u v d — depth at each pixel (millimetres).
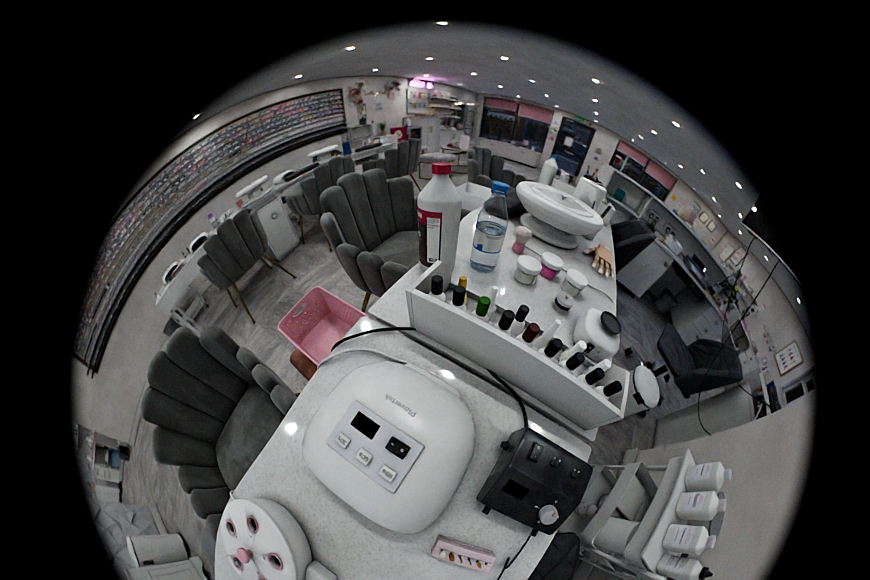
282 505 269
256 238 853
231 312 1312
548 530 244
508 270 457
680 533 235
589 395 256
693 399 1267
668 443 943
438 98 1479
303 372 692
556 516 226
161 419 277
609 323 326
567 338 401
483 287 430
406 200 788
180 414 365
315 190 955
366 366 283
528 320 375
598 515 590
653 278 1221
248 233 758
